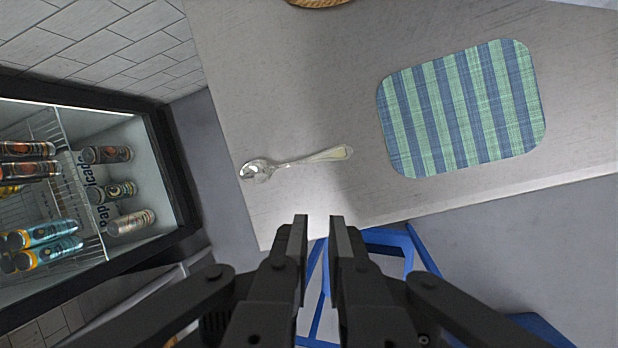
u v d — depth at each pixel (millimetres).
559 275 1062
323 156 297
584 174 252
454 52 263
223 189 1346
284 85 304
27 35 640
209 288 68
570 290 1060
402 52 273
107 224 1078
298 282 81
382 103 281
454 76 264
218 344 72
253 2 300
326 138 301
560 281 1064
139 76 997
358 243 101
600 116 243
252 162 316
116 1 619
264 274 74
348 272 75
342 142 298
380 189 295
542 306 1090
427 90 270
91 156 1052
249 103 316
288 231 109
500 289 1117
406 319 53
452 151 272
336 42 286
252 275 81
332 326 1307
